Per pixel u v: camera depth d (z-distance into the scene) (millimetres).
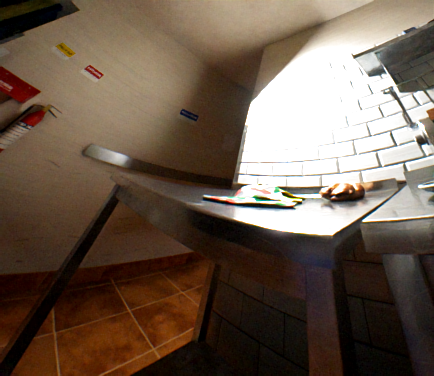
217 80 2561
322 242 80
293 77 1459
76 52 1045
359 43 1432
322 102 1052
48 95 662
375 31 1456
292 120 1016
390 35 1303
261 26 2188
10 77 500
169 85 1801
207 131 1729
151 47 1918
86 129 743
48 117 579
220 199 243
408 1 1560
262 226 116
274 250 81
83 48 1127
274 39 2305
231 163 1555
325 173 565
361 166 530
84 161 569
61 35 973
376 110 798
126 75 1404
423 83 780
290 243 86
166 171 946
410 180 364
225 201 237
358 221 126
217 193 386
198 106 1929
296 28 2201
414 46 935
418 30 839
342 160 603
